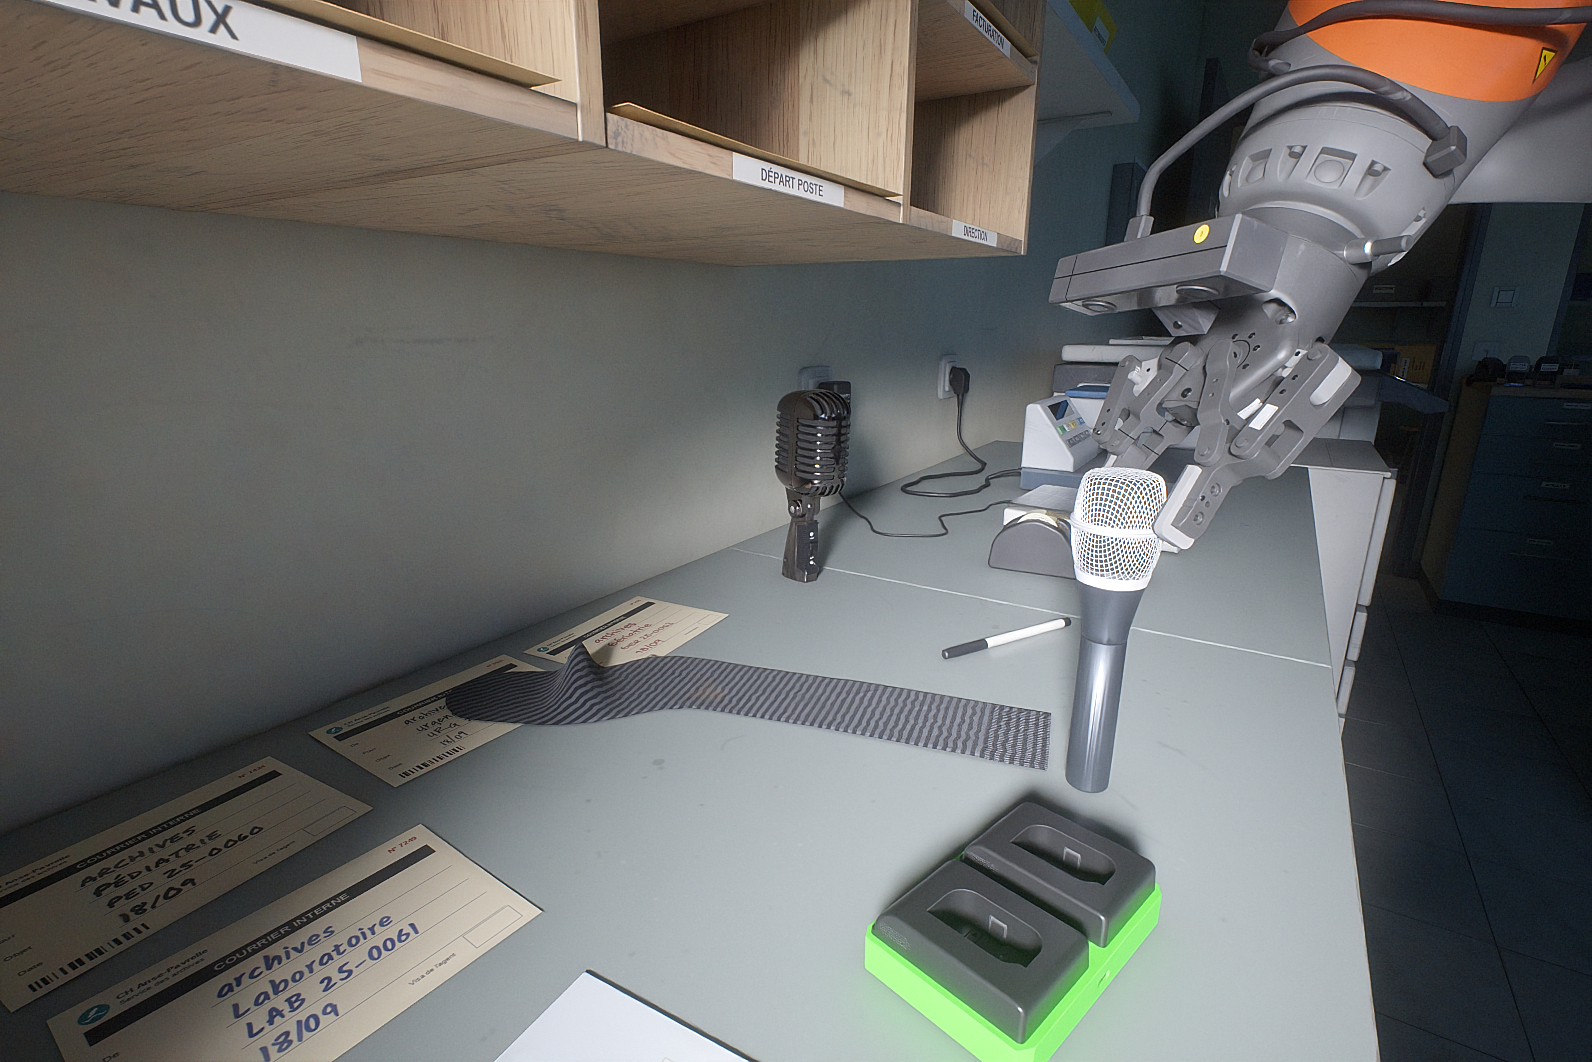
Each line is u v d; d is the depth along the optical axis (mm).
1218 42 3482
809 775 454
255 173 320
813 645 636
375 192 367
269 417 488
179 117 231
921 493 1178
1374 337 5774
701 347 838
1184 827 409
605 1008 297
